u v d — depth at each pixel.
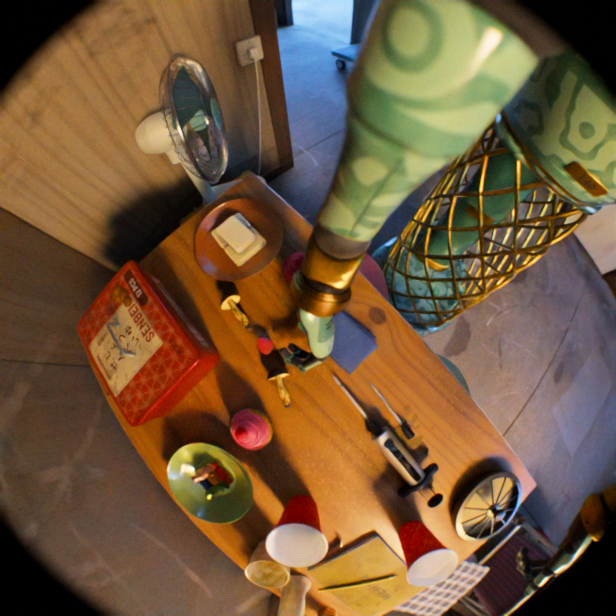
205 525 0.323
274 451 0.357
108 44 0.258
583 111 0.096
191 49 0.405
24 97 0.205
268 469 0.350
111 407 0.380
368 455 0.349
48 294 0.408
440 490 0.323
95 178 0.520
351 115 0.084
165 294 0.384
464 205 0.501
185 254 0.443
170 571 0.215
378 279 0.584
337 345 0.381
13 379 0.219
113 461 0.313
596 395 0.786
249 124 0.769
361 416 0.364
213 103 0.408
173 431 0.368
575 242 1.003
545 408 0.815
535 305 0.934
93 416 0.345
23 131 0.258
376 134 0.082
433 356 0.380
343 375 0.381
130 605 0.121
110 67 0.310
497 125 0.233
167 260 0.442
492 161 0.361
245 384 0.384
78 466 0.241
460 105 0.054
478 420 0.348
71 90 0.285
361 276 0.417
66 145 0.380
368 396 0.371
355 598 0.262
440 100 0.055
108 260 0.783
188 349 0.310
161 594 0.167
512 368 0.876
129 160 0.566
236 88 0.604
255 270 0.408
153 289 0.336
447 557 0.220
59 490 0.182
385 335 0.392
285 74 1.411
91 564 0.134
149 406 0.294
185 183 0.801
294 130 1.225
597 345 0.852
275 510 0.331
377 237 1.041
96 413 0.357
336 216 0.165
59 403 0.287
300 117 1.255
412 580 0.204
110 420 0.379
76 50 0.217
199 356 0.310
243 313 0.398
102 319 0.327
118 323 0.324
